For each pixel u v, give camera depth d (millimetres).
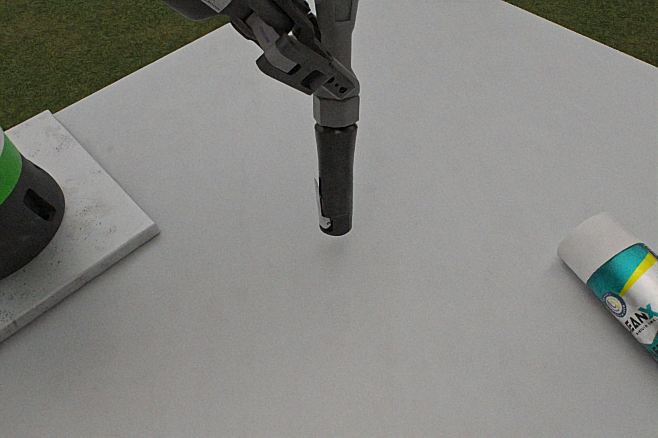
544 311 444
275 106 620
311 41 321
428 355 422
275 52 278
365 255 484
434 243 491
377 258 482
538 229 498
